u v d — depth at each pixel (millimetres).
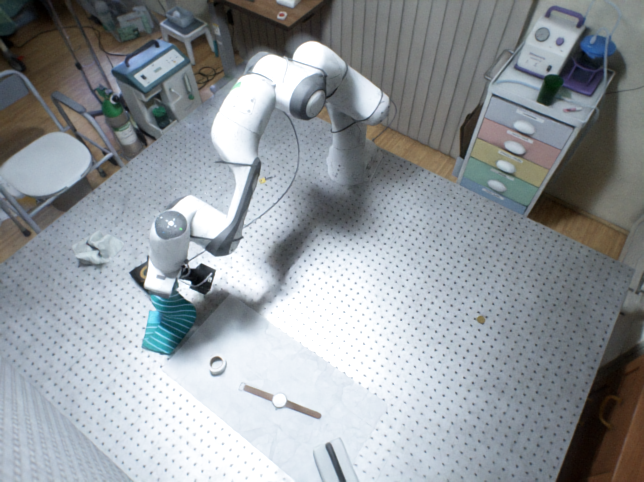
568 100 1870
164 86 2586
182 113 2793
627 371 1389
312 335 1300
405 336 1296
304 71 1052
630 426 1167
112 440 1151
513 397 1200
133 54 2505
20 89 2171
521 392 1207
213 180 1623
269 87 1009
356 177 1584
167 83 2581
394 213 1536
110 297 1372
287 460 1122
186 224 1003
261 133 1044
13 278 1411
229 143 1012
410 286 1383
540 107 1853
